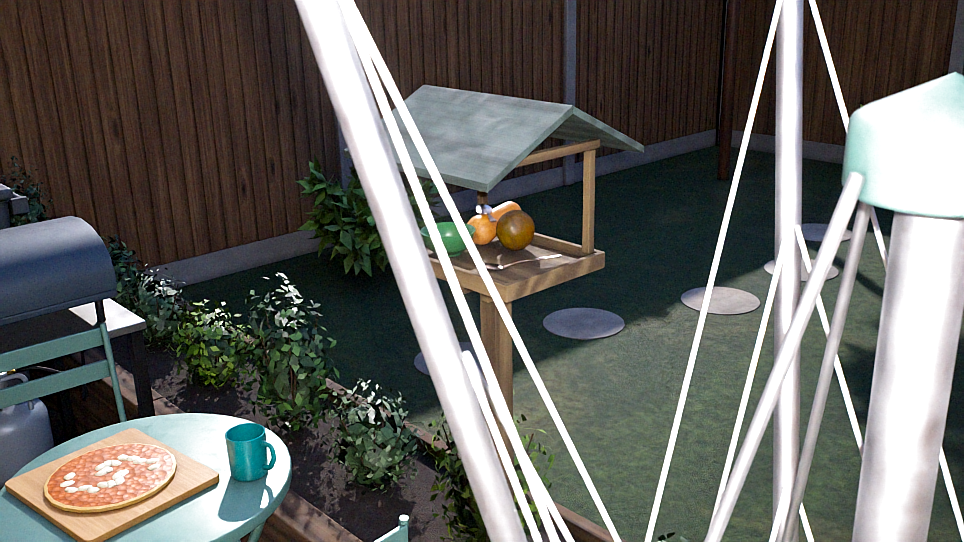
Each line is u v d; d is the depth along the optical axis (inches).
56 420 136.18
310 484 102.65
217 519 72.29
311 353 105.27
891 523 20.62
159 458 79.10
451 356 20.10
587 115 60.53
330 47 17.94
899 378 19.61
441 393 20.41
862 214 21.25
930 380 19.39
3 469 116.90
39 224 104.30
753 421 20.03
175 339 128.80
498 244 71.56
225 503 74.36
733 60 273.83
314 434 113.19
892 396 19.83
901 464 20.12
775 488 29.95
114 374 100.46
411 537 93.05
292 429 110.22
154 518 72.60
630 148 65.34
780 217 29.32
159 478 76.09
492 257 68.61
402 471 99.68
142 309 134.40
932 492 20.56
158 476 76.39
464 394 20.38
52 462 79.70
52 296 98.20
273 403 114.56
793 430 29.56
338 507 98.31
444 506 90.93
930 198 17.26
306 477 104.03
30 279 96.65
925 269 18.69
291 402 108.69
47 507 73.23
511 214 68.11
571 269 64.88
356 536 93.40
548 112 59.80
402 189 19.15
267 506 73.94
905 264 18.95
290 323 105.55
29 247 98.79
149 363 133.77
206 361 119.98
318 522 92.75
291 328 112.87
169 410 116.09
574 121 61.95
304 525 92.32
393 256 19.38
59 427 136.73
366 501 99.27
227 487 76.57
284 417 112.28
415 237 19.36
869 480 20.80
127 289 139.30
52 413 135.54
